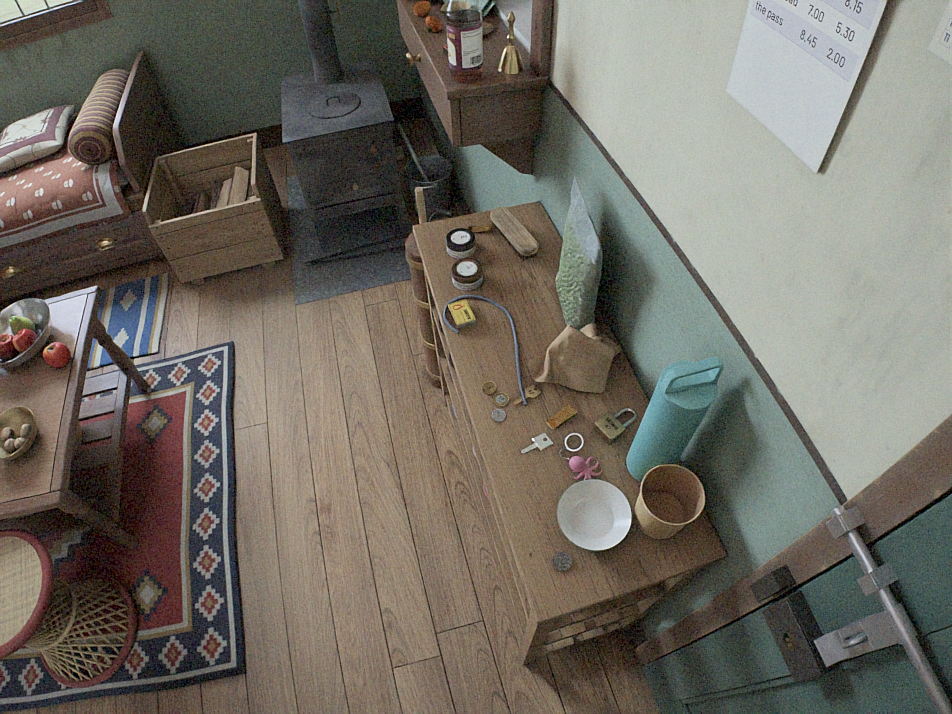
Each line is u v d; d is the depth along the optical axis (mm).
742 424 652
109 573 1372
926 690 371
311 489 1551
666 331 797
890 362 409
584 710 1192
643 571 735
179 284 2069
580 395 915
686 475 745
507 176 1458
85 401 1567
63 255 1938
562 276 974
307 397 1744
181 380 1775
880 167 374
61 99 2094
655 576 730
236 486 1555
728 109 535
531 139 1161
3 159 1811
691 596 902
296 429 1673
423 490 1549
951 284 337
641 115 711
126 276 2108
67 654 1116
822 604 537
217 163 2071
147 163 1967
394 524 1488
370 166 1931
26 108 2058
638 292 859
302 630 1310
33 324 1341
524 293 1056
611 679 1234
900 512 412
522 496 808
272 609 1341
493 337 992
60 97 2086
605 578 731
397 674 1249
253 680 1229
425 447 1633
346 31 2315
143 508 1497
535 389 923
